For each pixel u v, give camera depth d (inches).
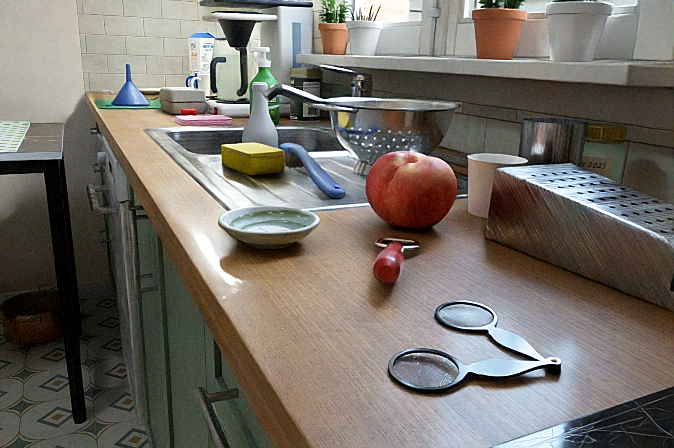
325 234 22.53
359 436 10.58
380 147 32.32
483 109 41.09
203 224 23.24
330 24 54.91
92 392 72.17
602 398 12.08
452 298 16.89
